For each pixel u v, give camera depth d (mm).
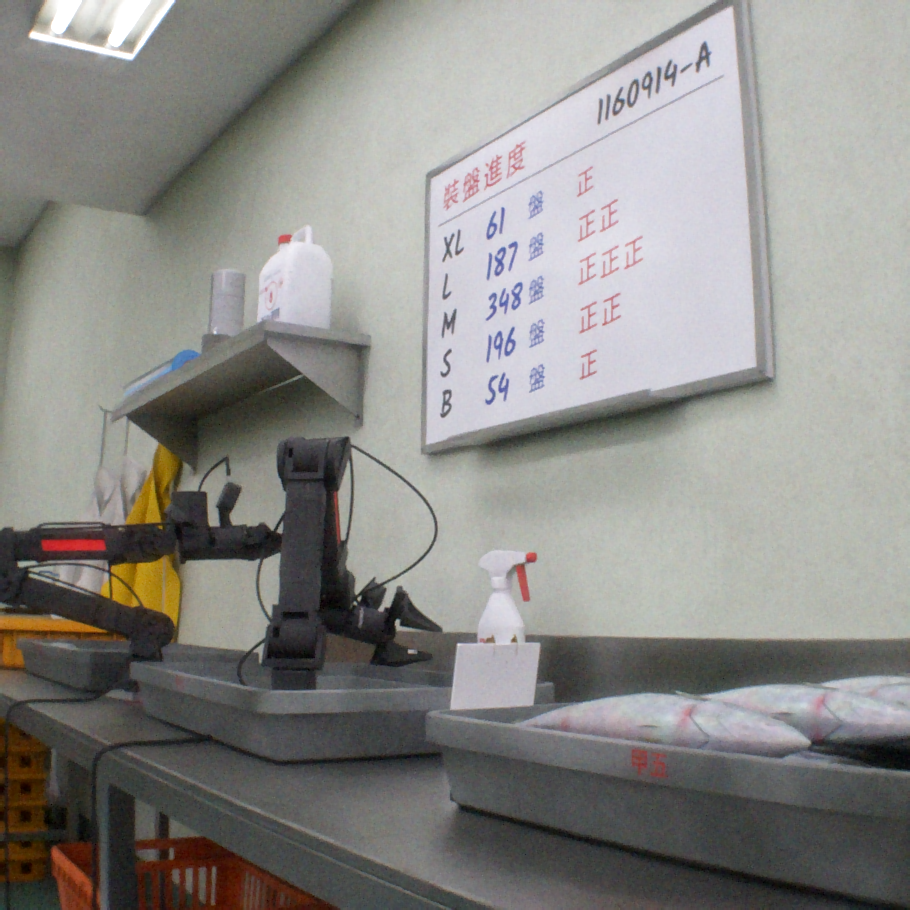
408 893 615
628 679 1615
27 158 3643
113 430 4270
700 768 596
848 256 1371
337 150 2720
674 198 1636
